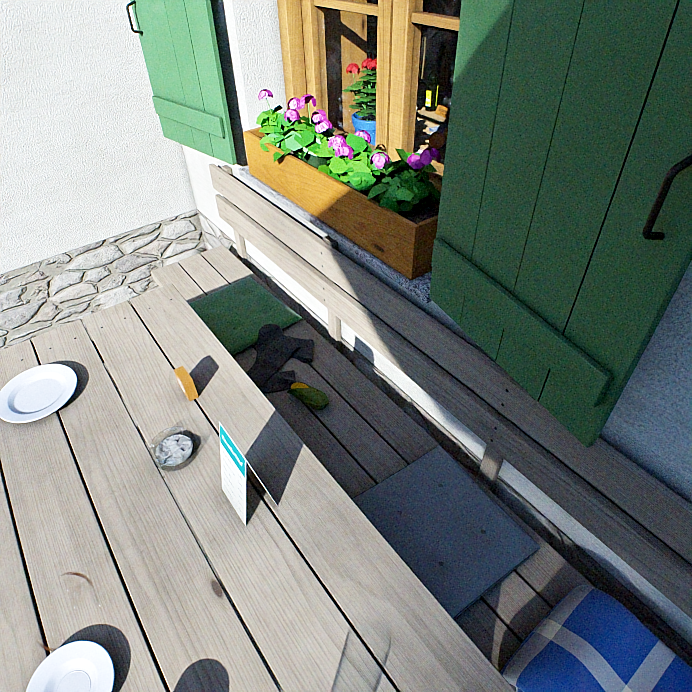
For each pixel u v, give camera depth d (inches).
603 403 29.98
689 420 32.52
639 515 36.98
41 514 38.40
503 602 43.52
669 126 21.04
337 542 36.46
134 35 78.95
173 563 35.42
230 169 78.48
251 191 72.60
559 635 38.57
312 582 34.29
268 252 75.62
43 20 70.57
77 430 44.74
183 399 47.40
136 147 88.96
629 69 21.78
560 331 31.43
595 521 41.31
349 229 53.27
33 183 81.78
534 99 27.26
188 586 34.17
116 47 78.35
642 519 36.90
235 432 44.32
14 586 34.12
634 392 35.26
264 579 34.50
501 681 29.44
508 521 48.07
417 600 33.22
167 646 31.27
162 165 93.68
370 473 53.98
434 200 48.12
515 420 44.51
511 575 45.30
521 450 45.61
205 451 42.82
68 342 54.01
